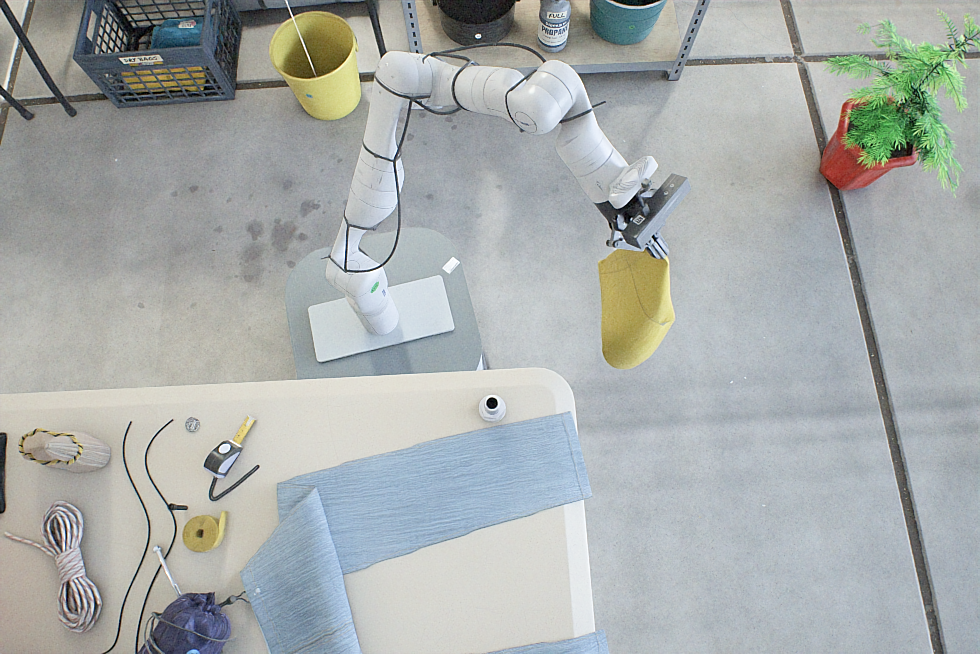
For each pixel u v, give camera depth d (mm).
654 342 1307
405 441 1073
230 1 2162
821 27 2234
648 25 2015
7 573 1013
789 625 1644
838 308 1910
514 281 1950
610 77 2175
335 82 1952
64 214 2045
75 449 963
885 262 1954
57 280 1973
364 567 1010
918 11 2255
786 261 1959
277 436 1078
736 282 1940
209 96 2147
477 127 2120
